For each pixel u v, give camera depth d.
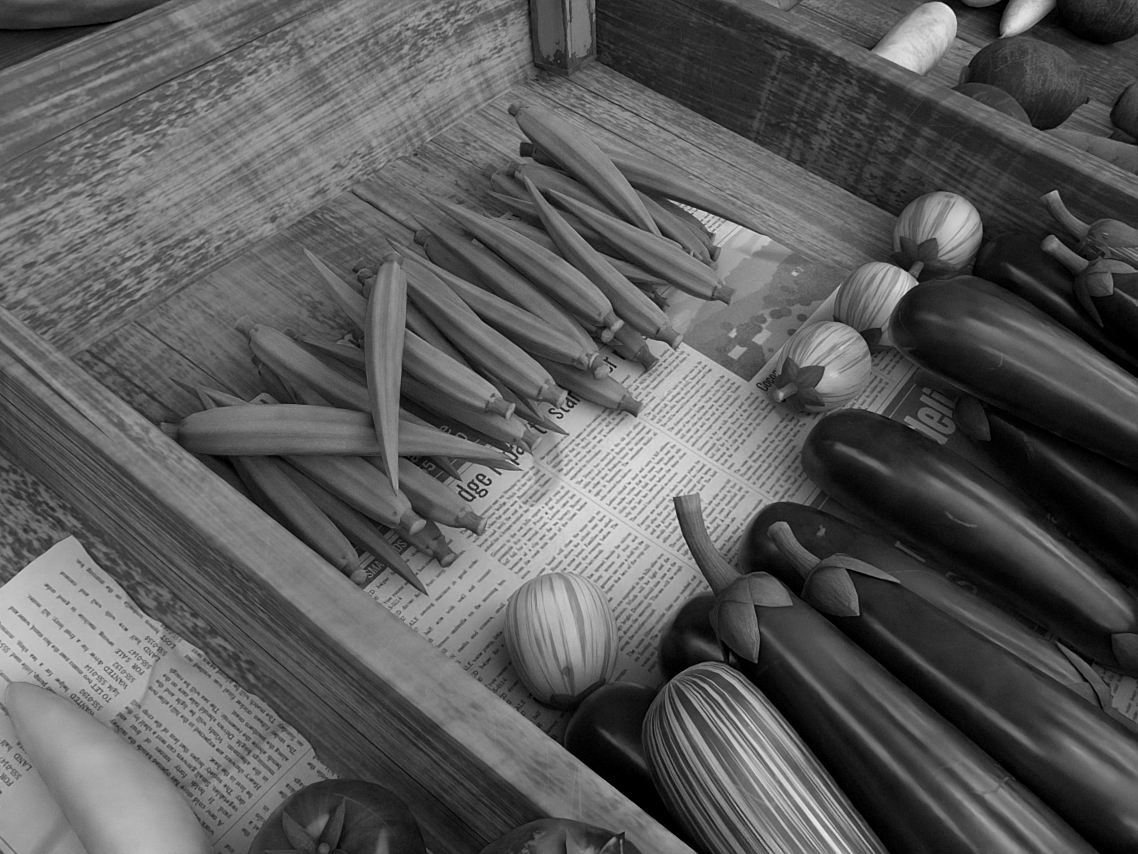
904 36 0.726
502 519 0.479
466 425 0.493
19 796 0.379
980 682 0.355
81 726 0.374
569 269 0.521
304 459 0.452
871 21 0.813
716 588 0.366
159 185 0.514
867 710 0.336
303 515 0.431
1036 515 0.461
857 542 0.434
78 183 0.480
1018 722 0.347
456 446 0.449
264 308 0.548
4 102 0.439
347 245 0.586
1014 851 0.314
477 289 0.528
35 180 0.463
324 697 0.392
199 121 0.518
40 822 0.375
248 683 0.418
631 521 0.487
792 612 0.352
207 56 0.507
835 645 0.348
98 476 0.408
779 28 0.635
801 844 0.312
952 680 0.358
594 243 0.568
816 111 0.651
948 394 0.529
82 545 0.449
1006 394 0.463
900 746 0.330
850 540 0.434
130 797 0.353
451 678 0.343
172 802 0.359
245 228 0.566
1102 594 0.445
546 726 0.418
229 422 0.428
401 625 0.353
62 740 0.368
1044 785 0.342
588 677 0.398
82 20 0.535
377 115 0.611
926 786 0.325
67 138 0.467
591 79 0.718
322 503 0.455
